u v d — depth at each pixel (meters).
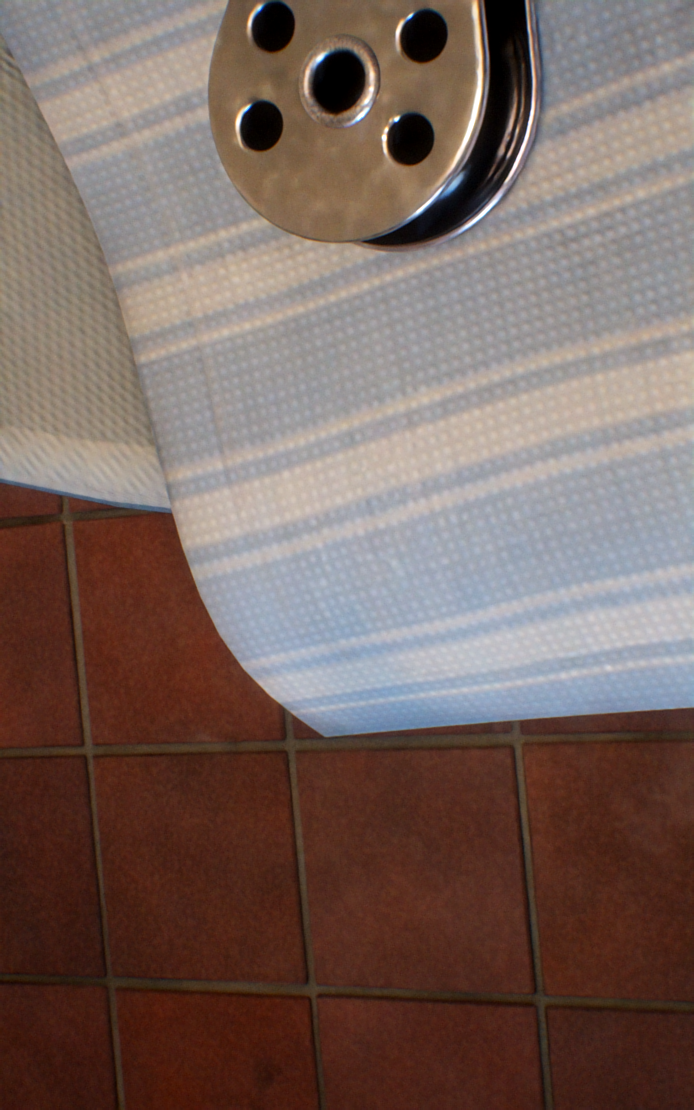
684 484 0.186
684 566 0.189
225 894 1.268
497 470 0.195
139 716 1.291
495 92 0.189
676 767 1.117
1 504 1.335
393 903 1.209
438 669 0.209
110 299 0.219
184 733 1.275
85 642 1.309
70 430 0.222
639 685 0.201
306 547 0.206
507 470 0.194
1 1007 1.362
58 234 0.222
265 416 0.206
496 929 1.176
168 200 0.212
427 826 1.195
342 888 1.226
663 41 0.186
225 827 1.265
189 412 0.210
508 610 0.200
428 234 0.195
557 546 0.194
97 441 0.221
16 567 1.332
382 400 0.200
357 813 1.218
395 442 0.199
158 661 1.282
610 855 1.139
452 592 0.201
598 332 0.190
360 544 0.203
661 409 0.187
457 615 0.202
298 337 0.204
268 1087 1.261
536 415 0.193
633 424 0.188
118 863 1.307
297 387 0.204
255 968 1.260
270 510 0.207
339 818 1.224
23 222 0.224
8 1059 1.361
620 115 0.188
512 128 0.190
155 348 0.212
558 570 0.195
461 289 0.196
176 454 0.211
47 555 1.319
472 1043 1.189
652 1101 1.135
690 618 0.192
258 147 0.192
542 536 0.194
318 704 0.222
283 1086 1.255
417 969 1.204
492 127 0.190
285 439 0.205
